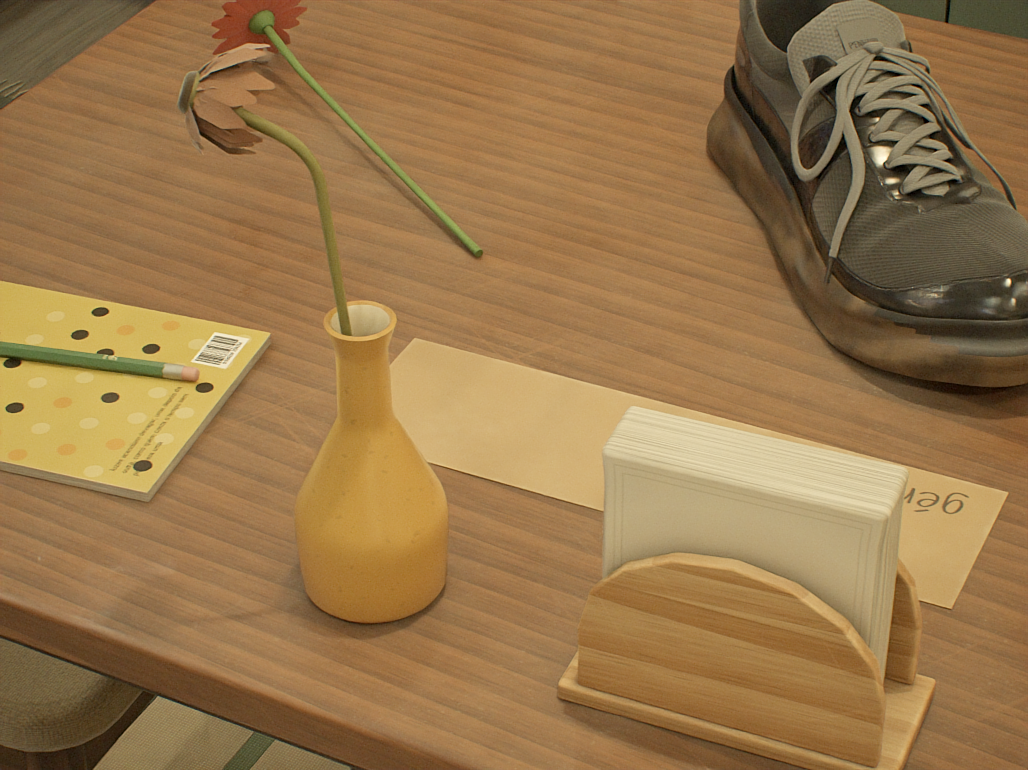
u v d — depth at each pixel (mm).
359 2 1477
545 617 998
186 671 979
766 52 1231
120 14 3147
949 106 1178
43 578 1022
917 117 1172
